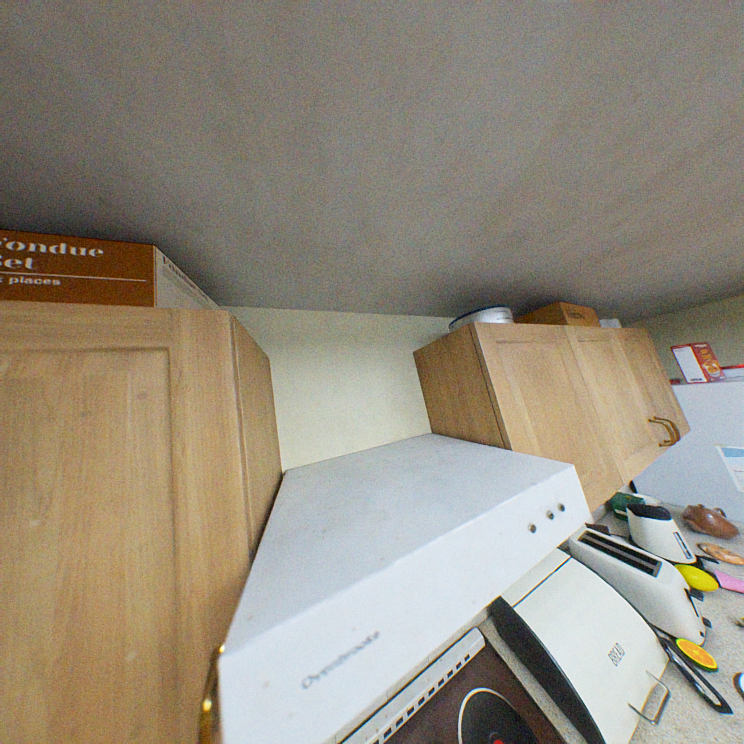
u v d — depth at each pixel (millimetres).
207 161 248
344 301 644
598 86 230
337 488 375
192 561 219
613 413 689
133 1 149
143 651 195
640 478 1150
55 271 265
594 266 645
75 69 174
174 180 262
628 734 413
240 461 256
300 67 189
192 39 167
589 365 709
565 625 522
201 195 284
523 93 227
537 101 235
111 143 221
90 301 270
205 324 276
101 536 200
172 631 207
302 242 390
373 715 492
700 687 457
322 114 221
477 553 228
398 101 220
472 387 536
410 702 492
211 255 390
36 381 206
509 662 552
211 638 212
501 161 295
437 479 354
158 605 207
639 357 916
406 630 182
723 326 1335
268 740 134
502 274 614
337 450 603
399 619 182
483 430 521
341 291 583
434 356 671
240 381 296
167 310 263
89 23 155
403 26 175
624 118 264
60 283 264
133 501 214
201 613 213
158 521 220
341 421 627
